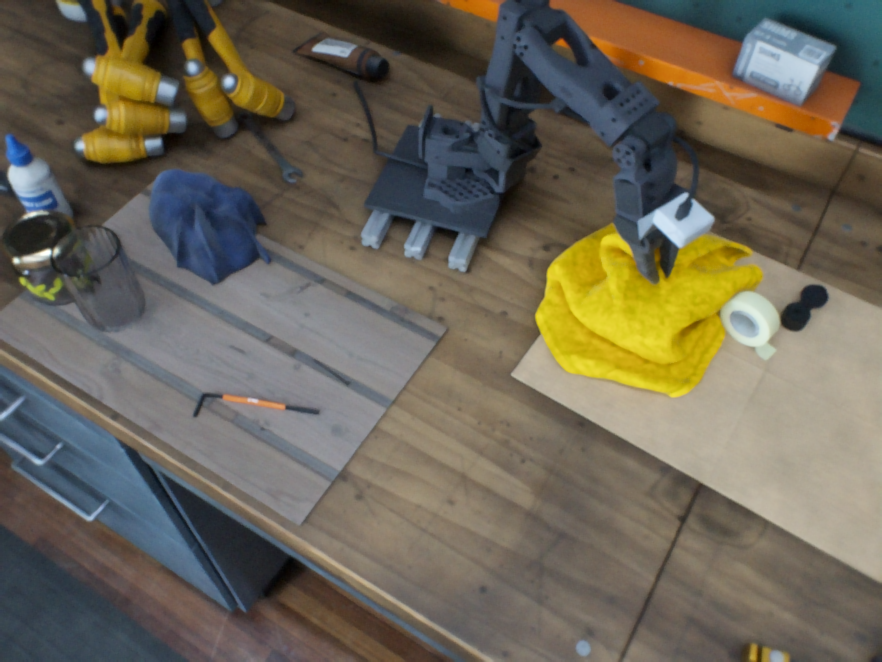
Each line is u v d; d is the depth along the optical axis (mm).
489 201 906
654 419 779
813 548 709
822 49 817
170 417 778
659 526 720
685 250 829
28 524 1654
